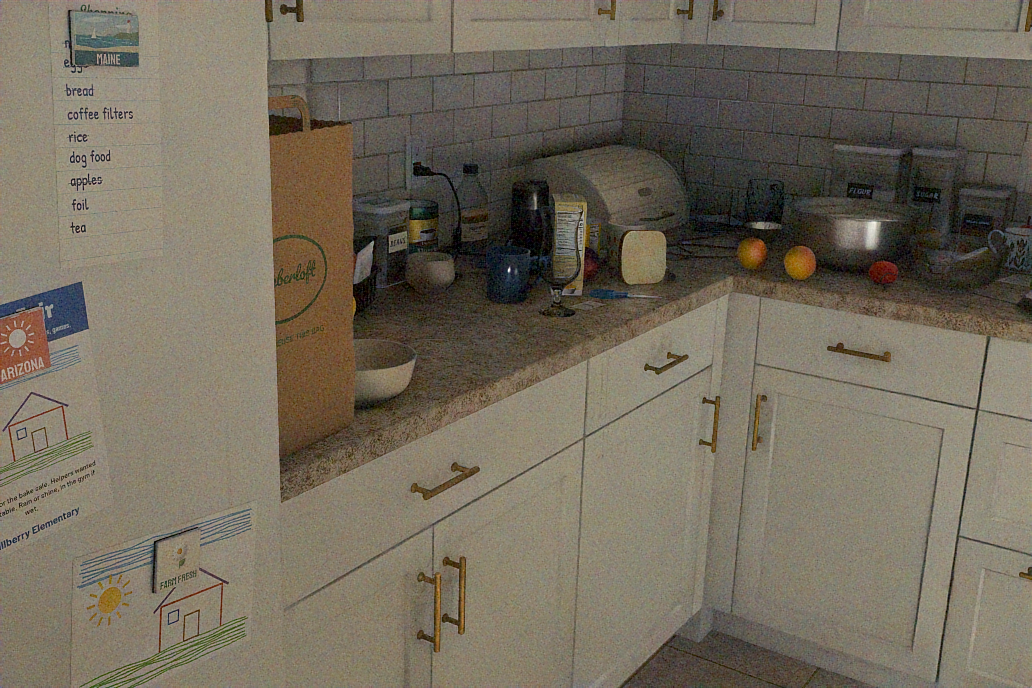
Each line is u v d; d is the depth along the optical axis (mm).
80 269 936
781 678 2661
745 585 2659
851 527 2491
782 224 3059
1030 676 2352
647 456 2329
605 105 3166
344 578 1561
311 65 2207
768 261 2625
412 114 2487
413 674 1747
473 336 1987
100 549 1006
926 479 2376
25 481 930
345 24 1803
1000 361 2235
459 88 2605
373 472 1570
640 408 2241
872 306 2339
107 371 977
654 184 2900
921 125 2819
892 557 2455
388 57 2386
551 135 2965
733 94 3063
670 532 2503
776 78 2989
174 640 1100
